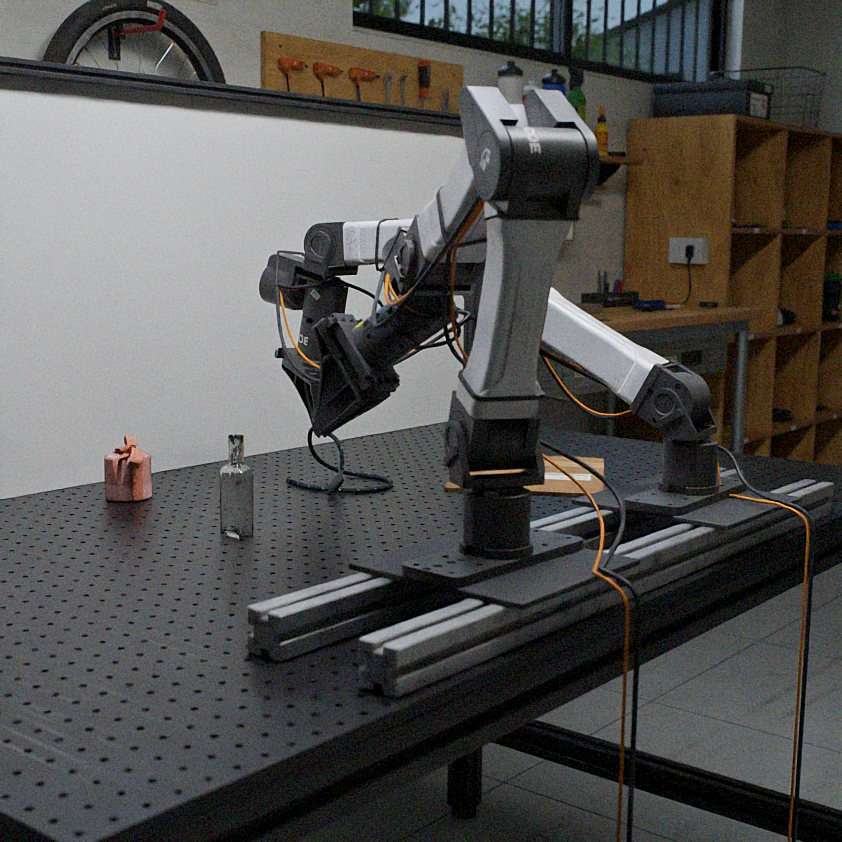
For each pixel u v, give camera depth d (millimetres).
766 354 4453
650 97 4381
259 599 1226
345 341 1368
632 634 1245
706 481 1463
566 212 1075
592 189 1073
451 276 1254
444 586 1111
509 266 1090
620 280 3968
